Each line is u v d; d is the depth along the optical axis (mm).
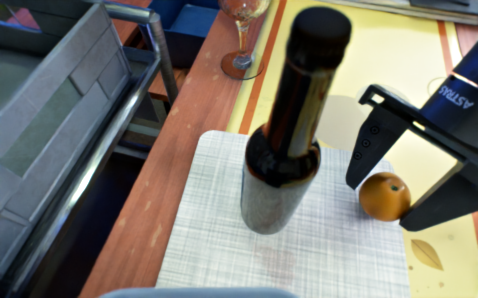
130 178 662
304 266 276
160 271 271
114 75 371
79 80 308
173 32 714
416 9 493
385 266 278
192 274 270
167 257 277
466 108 205
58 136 299
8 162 330
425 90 407
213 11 969
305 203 310
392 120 244
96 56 326
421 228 255
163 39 427
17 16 1136
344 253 284
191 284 265
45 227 302
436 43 463
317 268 276
